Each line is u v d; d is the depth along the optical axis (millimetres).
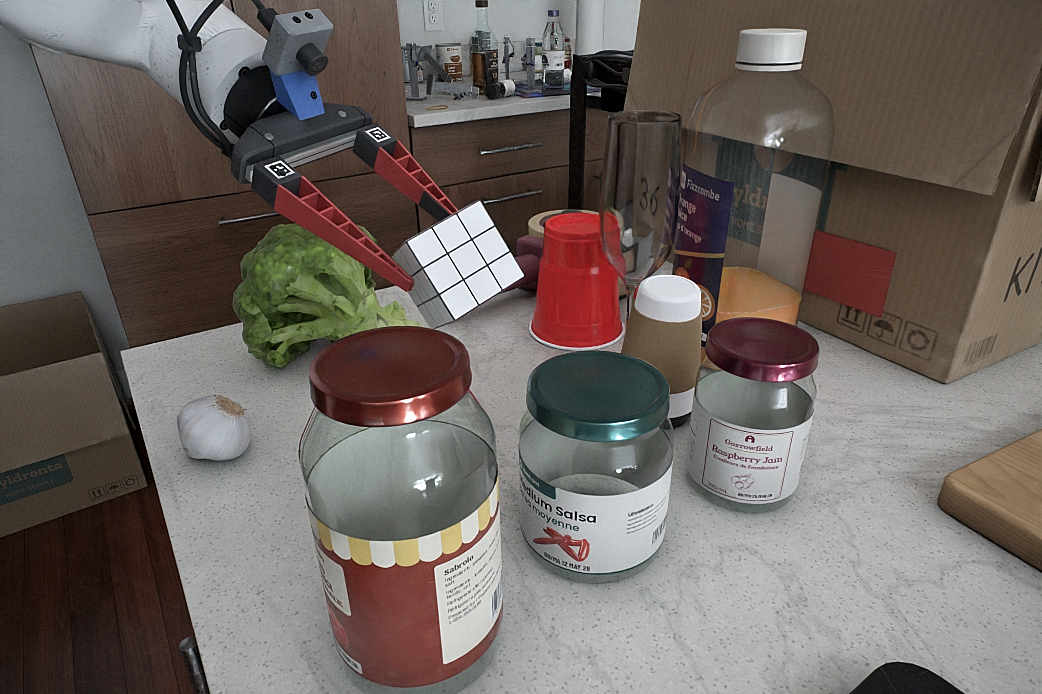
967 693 332
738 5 649
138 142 1483
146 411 558
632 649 354
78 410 1714
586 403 360
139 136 1479
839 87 575
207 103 467
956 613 373
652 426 355
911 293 577
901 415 538
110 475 1830
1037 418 532
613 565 381
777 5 614
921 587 388
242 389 586
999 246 522
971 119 494
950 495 433
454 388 272
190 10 472
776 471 423
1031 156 493
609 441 347
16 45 1796
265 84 467
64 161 1943
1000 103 478
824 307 655
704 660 348
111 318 2162
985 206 513
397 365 282
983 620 369
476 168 1944
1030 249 550
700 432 437
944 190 535
